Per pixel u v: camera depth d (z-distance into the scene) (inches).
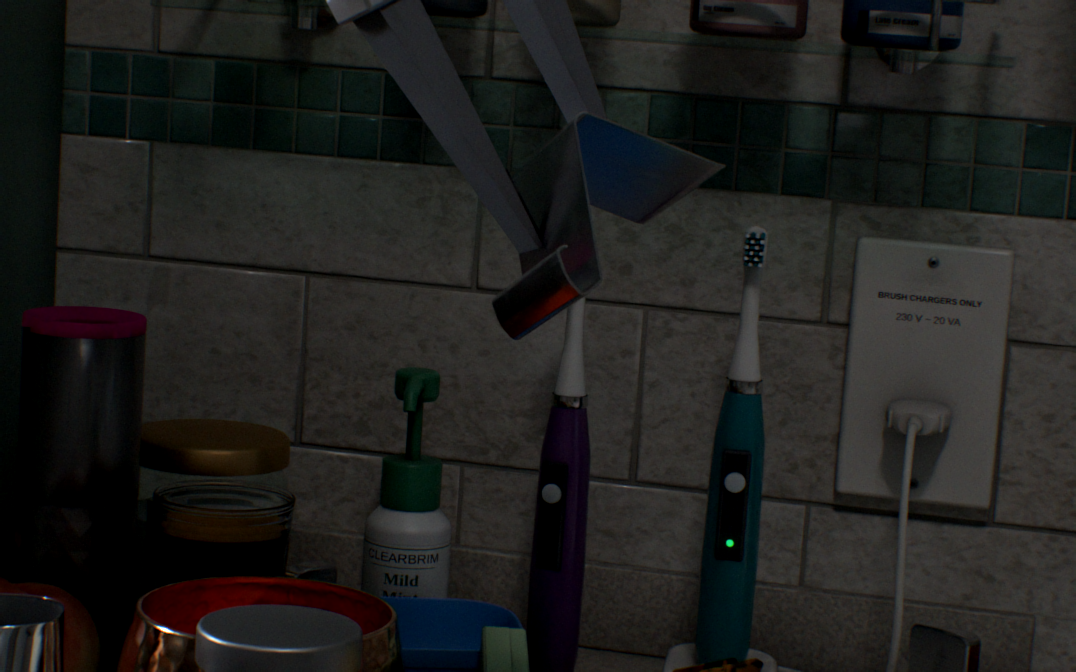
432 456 53.89
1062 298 50.19
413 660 45.75
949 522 51.39
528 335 53.02
